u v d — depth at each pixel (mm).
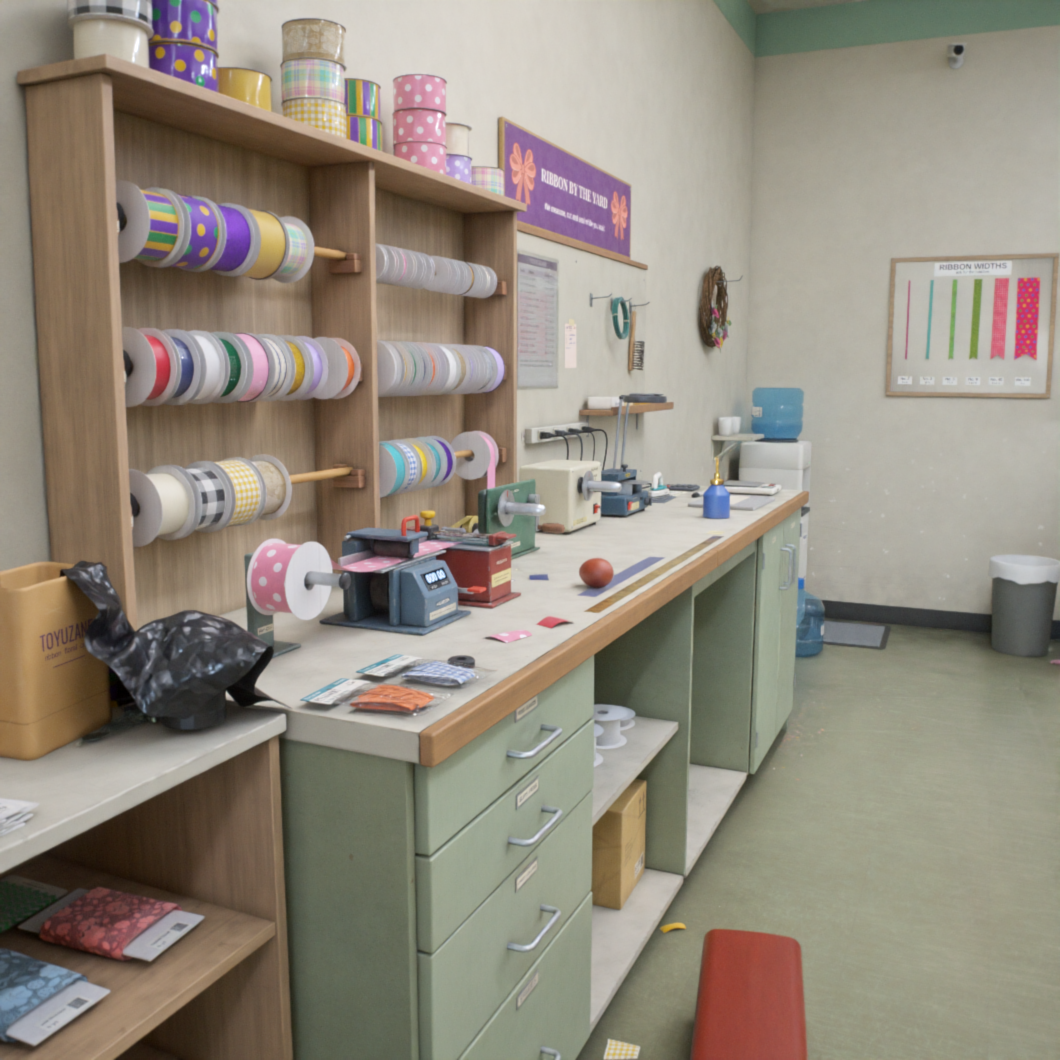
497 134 2644
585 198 3191
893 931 2402
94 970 1162
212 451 1718
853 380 5328
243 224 1558
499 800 1412
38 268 1371
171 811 1325
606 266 3401
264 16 1784
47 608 1101
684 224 4278
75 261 1341
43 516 1427
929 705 4068
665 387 4162
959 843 2857
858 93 5130
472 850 1339
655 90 3821
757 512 3084
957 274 5043
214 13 1461
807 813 3066
